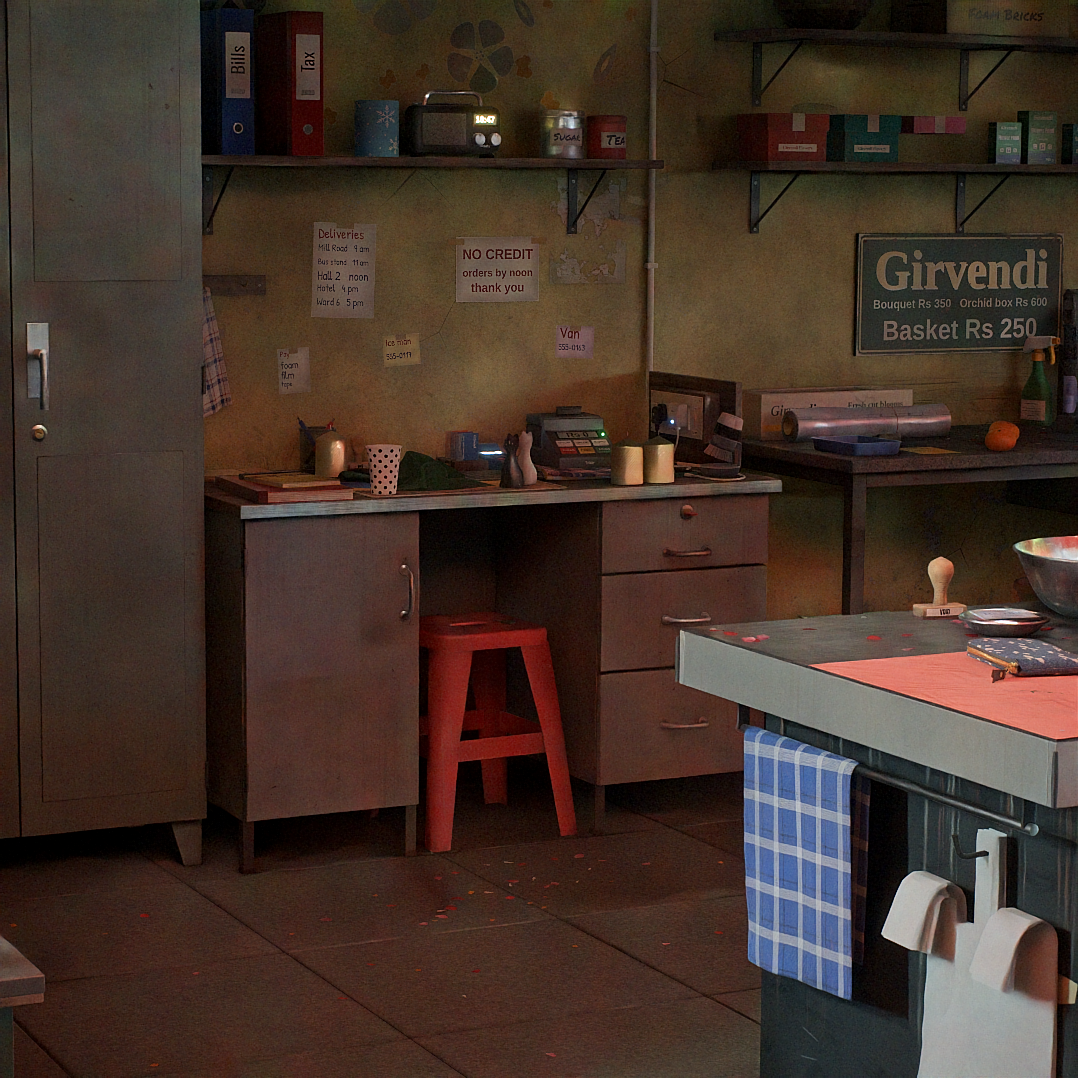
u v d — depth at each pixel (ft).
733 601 19.695
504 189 20.591
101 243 17.639
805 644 10.646
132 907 17.470
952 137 22.328
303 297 19.974
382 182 20.144
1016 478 20.493
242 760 18.207
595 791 19.438
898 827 10.332
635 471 19.193
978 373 22.717
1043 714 9.248
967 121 22.375
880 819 10.438
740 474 19.871
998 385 22.821
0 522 17.567
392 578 18.472
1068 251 22.980
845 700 9.962
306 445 19.974
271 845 19.123
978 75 22.370
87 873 18.318
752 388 21.762
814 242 21.860
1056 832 9.460
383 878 18.242
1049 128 22.120
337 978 15.950
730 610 19.692
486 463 19.784
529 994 15.662
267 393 19.937
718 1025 15.112
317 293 20.014
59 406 17.650
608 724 19.353
